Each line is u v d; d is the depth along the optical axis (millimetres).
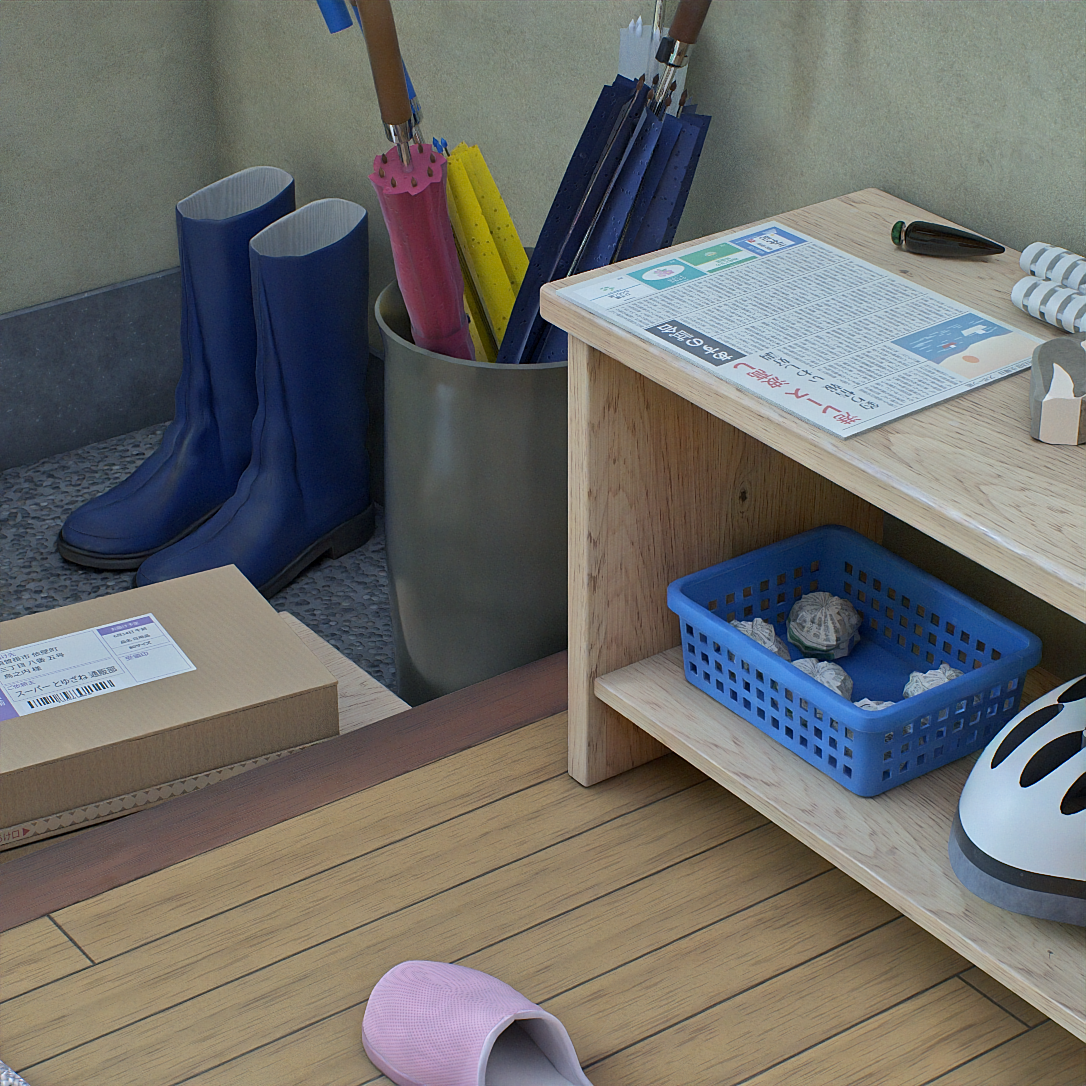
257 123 3002
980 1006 1968
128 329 3111
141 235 3081
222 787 2214
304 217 2814
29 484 3056
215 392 2907
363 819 2174
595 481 2081
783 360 1908
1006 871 1841
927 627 2146
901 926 2050
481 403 2330
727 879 2102
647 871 2112
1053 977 1835
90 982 1997
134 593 2435
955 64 2089
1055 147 2029
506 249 2438
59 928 2053
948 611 2123
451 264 2285
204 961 2017
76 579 2872
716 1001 1974
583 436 2062
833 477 1810
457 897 2084
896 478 1763
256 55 2960
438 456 2372
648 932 2045
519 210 2632
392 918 2061
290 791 2208
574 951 2026
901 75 2142
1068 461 1781
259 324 2774
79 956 2023
